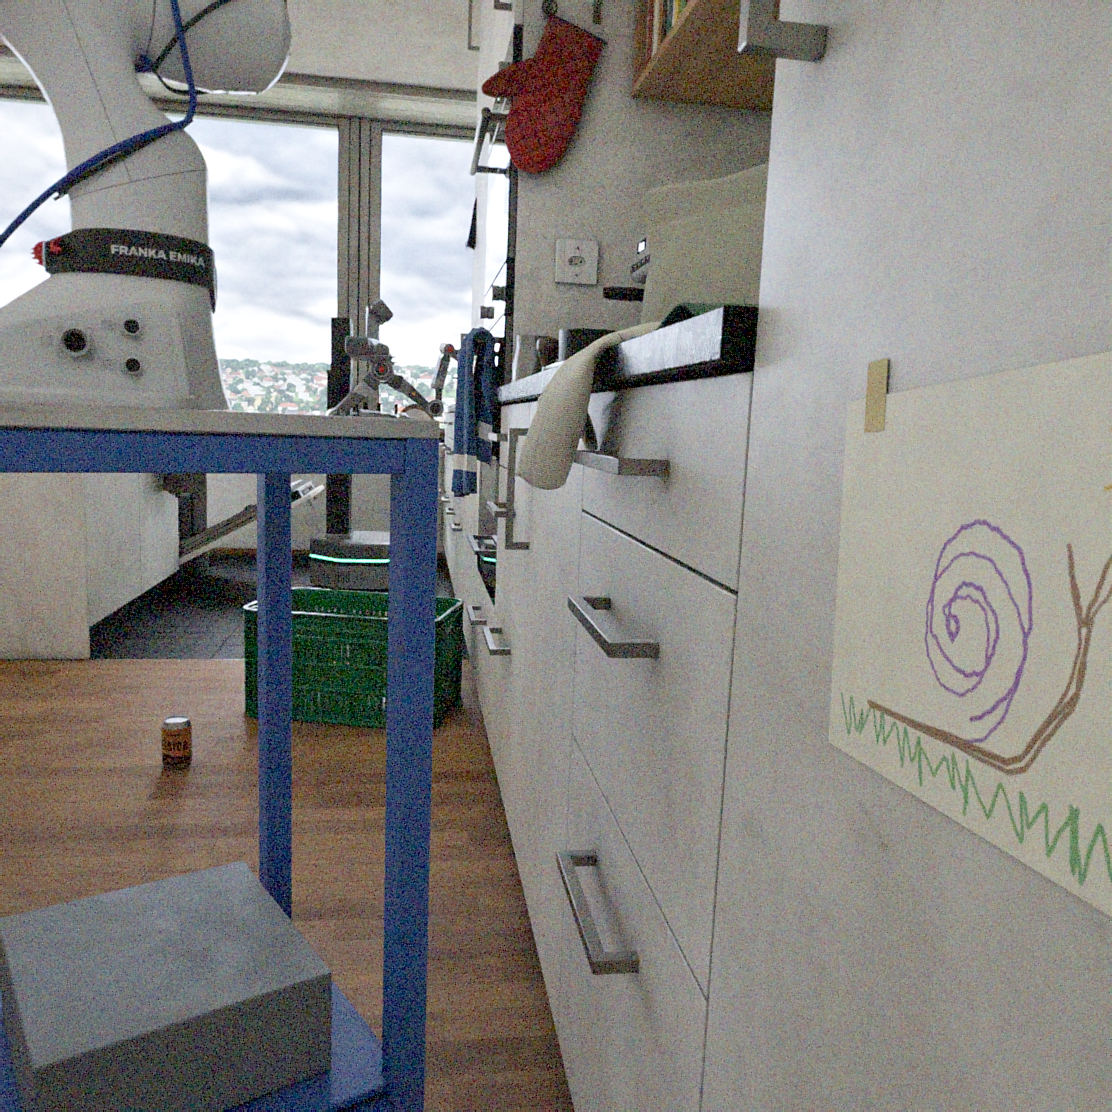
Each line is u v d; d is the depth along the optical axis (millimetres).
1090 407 254
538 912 1288
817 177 432
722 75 1778
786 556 459
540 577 1330
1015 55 290
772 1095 464
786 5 472
